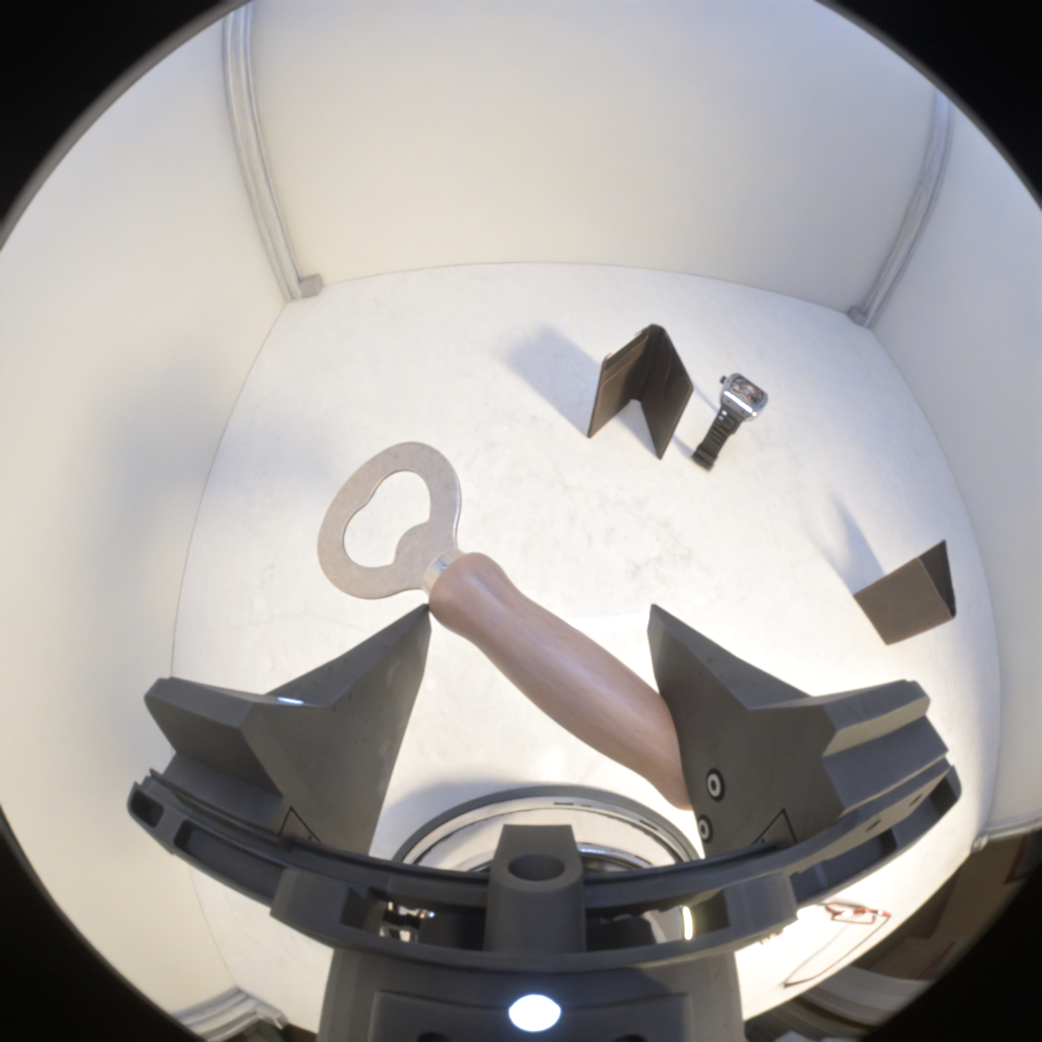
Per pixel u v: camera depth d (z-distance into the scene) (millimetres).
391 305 493
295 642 306
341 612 320
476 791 264
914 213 291
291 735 56
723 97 255
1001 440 286
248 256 378
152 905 99
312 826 56
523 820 235
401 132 324
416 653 110
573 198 443
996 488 311
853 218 375
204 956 106
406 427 400
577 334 466
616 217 470
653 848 217
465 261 533
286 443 392
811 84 169
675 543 353
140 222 160
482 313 481
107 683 186
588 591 333
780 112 247
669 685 103
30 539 116
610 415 397
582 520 360
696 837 245
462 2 133
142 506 263
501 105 305
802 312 543
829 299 549
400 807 255
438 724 286
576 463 385
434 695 295
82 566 178
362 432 397
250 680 288
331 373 436
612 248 520
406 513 359
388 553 343
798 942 169
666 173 394
